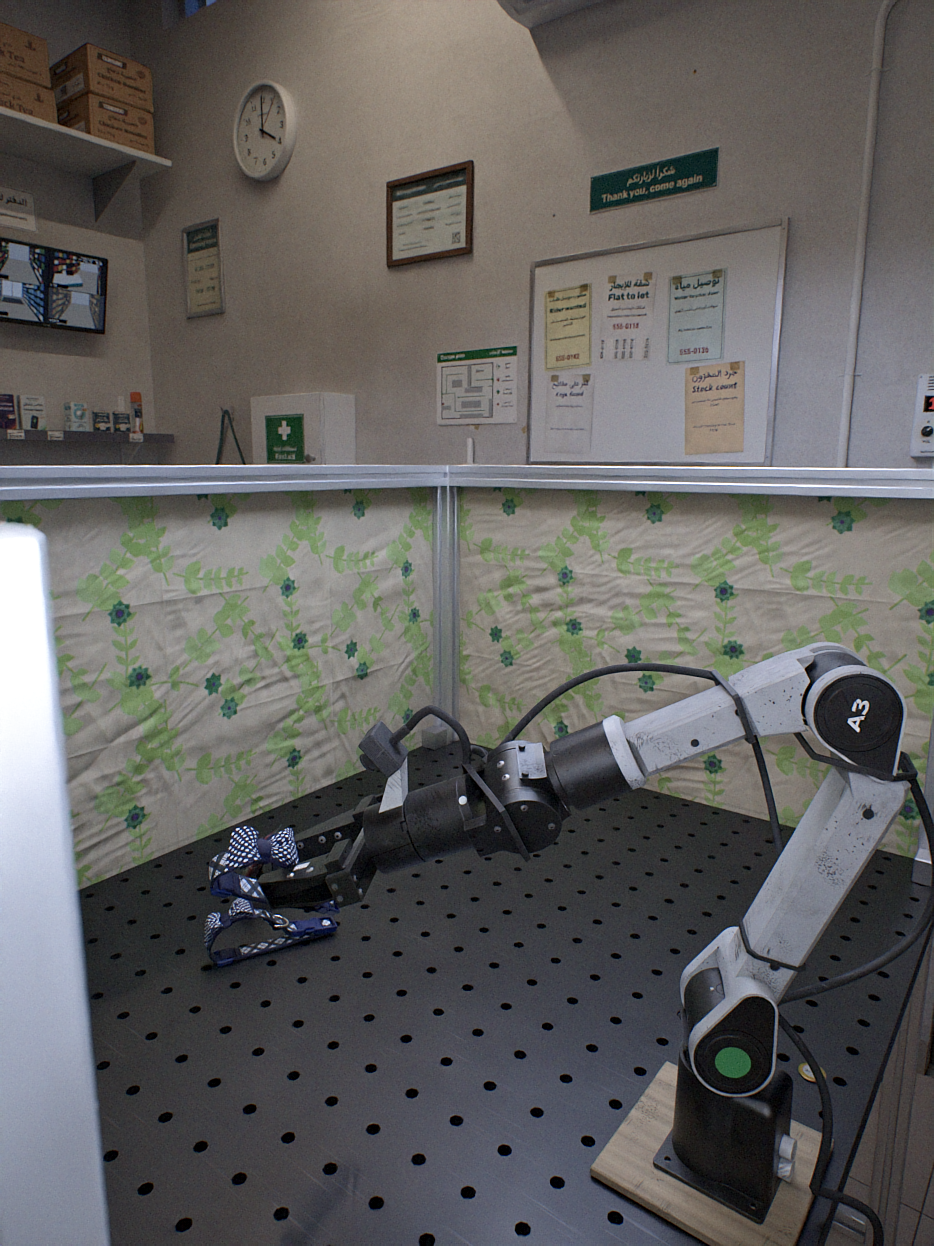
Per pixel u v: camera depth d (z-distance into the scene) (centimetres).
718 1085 62.3
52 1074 10.5
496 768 64.9
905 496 111.6
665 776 144.2
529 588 155.8
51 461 317.9
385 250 256.3
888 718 55.1
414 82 240.3
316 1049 81.5
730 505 130.2
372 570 150.5
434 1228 62.5
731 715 59.3
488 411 240.2
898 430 174.8
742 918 66.6
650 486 133.8
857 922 105.4
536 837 62.9
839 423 181.8
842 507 120.3
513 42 218.4
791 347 185.8
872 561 118.9
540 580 154.0
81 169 307.5
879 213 171.3
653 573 139.9
